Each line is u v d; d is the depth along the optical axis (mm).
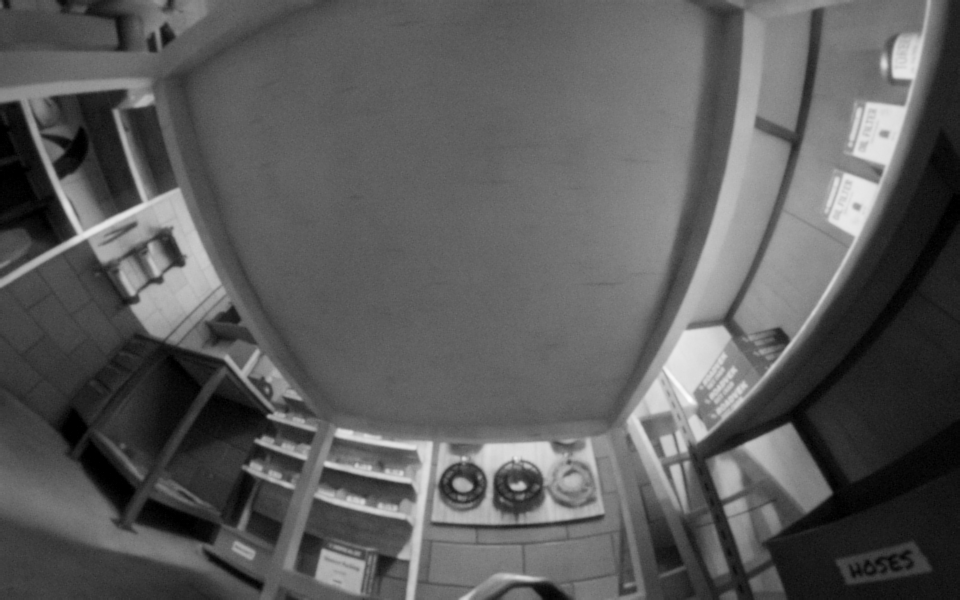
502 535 821
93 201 588
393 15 212
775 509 355
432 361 545
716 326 762
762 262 603
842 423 258
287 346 550
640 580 308
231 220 357
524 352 525
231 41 182
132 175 671
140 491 299
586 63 248
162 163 998
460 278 427
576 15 212
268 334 490
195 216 302
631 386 574
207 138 265
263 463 888
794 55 275
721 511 280
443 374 570
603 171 328
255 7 147
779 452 423
